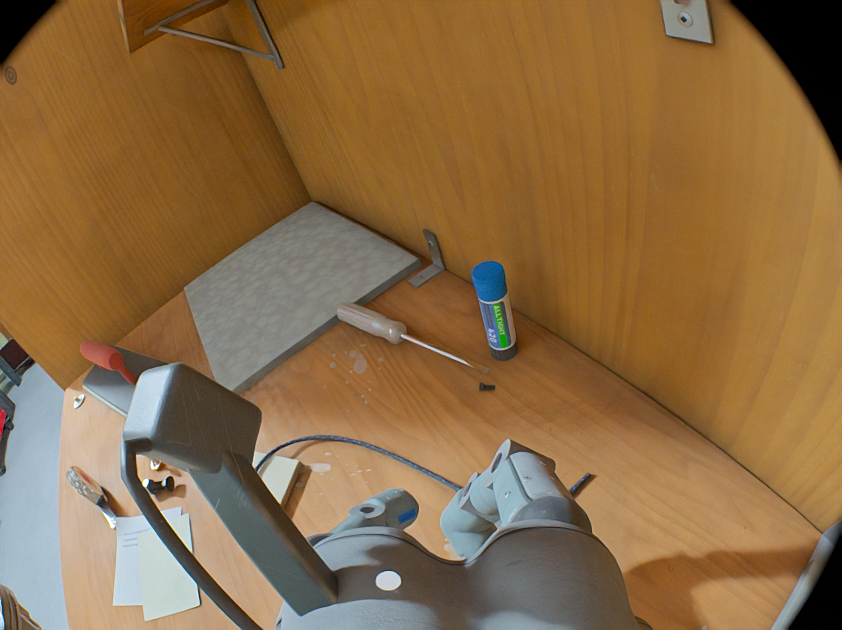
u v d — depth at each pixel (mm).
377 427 376
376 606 74
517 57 210
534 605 71
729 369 212
